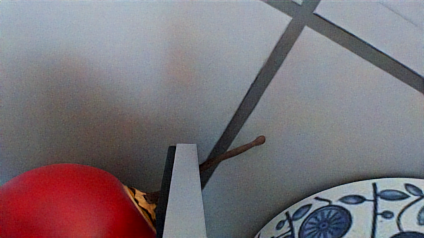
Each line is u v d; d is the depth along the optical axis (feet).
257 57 0.337
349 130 0.355
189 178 0.283
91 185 0.317
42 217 0.284
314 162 0.373
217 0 0.320
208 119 0.367
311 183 0.384
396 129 0.350
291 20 0.320
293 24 0.321
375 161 0.366
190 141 0.379
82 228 0.286
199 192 0.264
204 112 0.364
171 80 0.355
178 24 0.332
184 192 0.263
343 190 0.362
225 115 0.363
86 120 0.382
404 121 0.346
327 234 0.328
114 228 0.298
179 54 0.343
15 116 0.390
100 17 0.337
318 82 0.340
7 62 0.365
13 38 0.354
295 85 0.343
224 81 0.349
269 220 0.408
